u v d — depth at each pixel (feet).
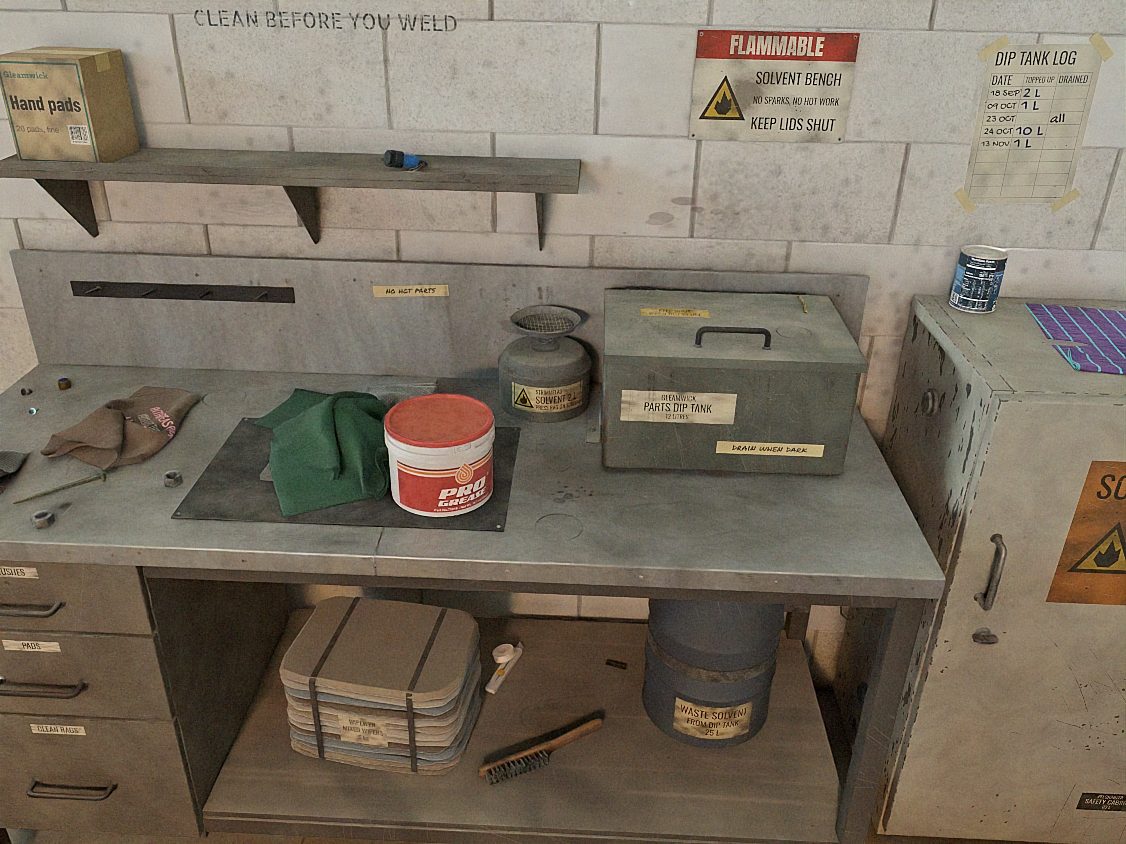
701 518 5.284
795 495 5.512
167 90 6.095
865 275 6.382
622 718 6.880
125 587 5.173
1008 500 5.351
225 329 6.740
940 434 5.869
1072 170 6.059
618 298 6.093
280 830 6.141
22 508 5.259
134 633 5.328
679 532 5.159
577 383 6.205
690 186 6.233
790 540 5.110
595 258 6.494
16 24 5.946
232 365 6.872
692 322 5.750
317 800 6.199
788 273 6.392
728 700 6.414
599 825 6.064
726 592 5.073
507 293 6.515
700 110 5.988
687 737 6.640
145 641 5.351
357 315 6.643
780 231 6.348
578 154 6.169
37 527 5.071
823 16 5.718
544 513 5.302
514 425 6.215
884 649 5.222
